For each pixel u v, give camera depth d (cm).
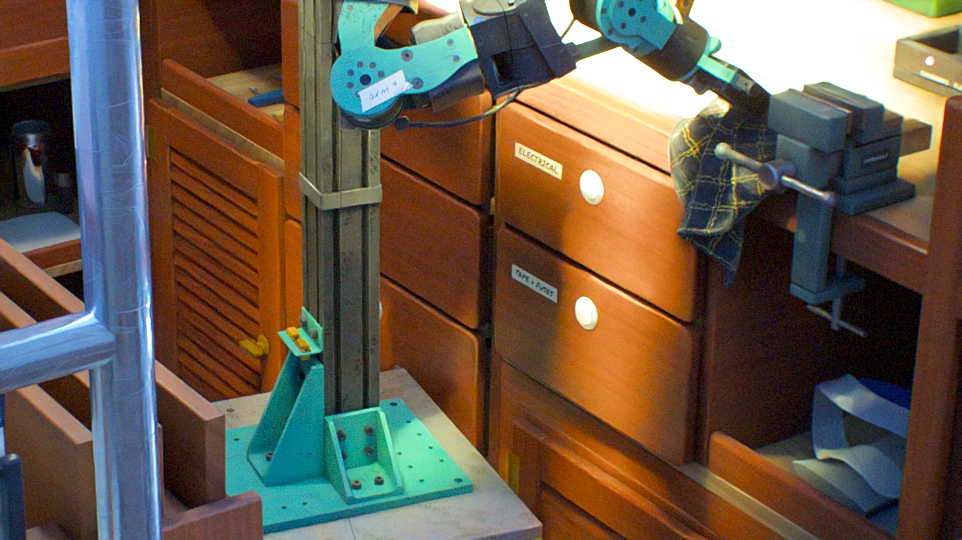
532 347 233.2
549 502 237.6
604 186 216.3
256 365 288.5
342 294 223.2
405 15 241.7
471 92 191.0
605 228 217.7
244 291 286.4
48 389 149.9
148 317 106.4
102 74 100.4
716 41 192.5
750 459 210.2
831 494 207.3
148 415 108.2
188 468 143.6
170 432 144.7
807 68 224.4
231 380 295.6
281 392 231.7
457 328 244.8
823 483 208.0
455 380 247.5
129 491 109.3
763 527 210.6
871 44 230.9
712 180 200.3
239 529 141.2
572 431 233.6
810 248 193.3
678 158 204.1
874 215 190.9
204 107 287.0
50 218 319.1
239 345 284.2
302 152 221.5
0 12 283.6
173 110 292.1
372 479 228.9
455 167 237.6
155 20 292.8
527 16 185.7
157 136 296.3
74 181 319.6
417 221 246.5
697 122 203.1
